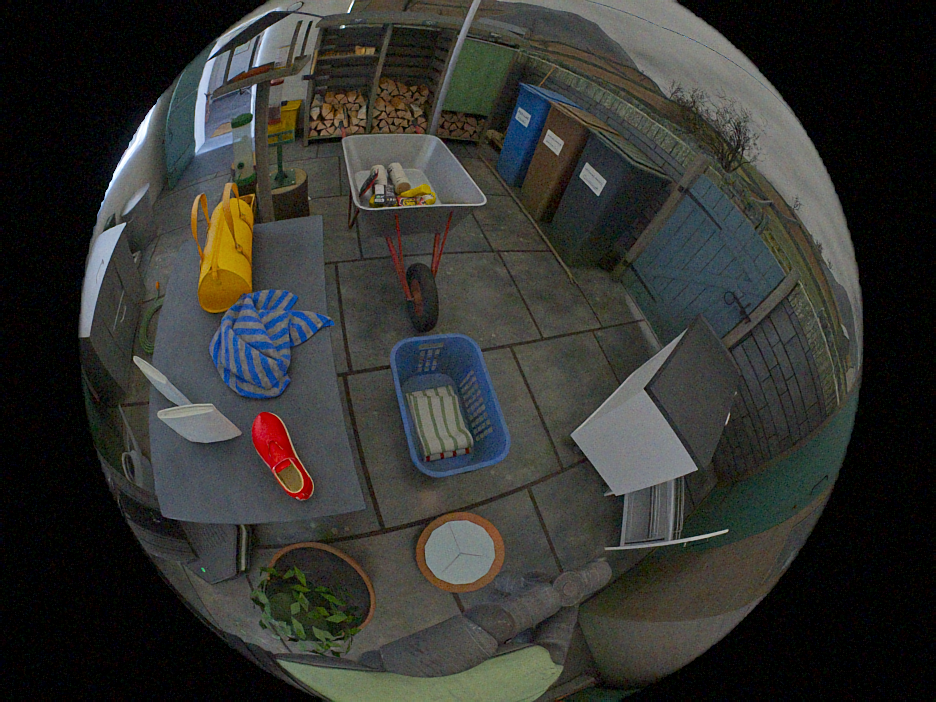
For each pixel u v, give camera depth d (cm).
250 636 47.2
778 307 120.8
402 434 135.5
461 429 140.1
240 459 47.6
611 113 206.8
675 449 99.5
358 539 104.4
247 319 57.5
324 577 72.0
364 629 79.5
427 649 6.0
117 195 61.1
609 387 182.6
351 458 56.0
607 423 125.6
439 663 5.4
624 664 58.7
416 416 140.5
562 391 171.5
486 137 337.4
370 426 133.1
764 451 129.5
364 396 139.8
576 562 119.1
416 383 150.4
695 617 41.2
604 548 125.6
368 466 123.2
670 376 109.1
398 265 148.5
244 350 52.2
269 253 76.0
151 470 73.9
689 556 93.7
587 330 203.7
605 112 212.2
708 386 114.3
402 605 92.0
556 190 231.1
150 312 113.5
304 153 237.5
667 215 185.1
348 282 171.5
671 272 193.4
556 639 7.2
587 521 132.7
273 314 62.4
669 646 41.8
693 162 149.2
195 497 38.2
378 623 83.5
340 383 139.5
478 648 6.3
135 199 92.0
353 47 200.3
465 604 98.4
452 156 160.9
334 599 45.8
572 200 209.7
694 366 117.9
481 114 278.7
